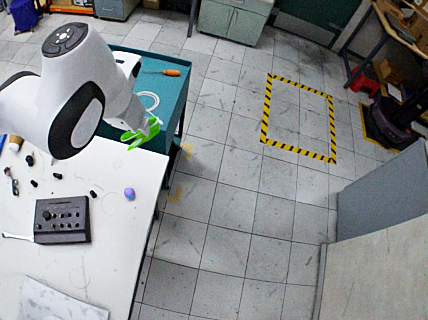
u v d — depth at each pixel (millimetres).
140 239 721
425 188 1005
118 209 745
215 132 1889
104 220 719
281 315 1392
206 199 1649
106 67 301
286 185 1820
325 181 1910
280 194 1778
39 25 2045
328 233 1718
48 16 2130
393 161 1318
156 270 1379
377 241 1124
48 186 713
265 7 1957
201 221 1577
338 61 2711
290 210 1739
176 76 1049
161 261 1410
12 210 638
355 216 1568
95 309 577
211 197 1662
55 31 243
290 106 2176
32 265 586
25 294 524
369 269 1105
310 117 2173
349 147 2130
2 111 248
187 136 1824
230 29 2244
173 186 1639
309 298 1474
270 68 2345
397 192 1219
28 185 693
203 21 2208
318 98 2313
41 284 559
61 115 253
